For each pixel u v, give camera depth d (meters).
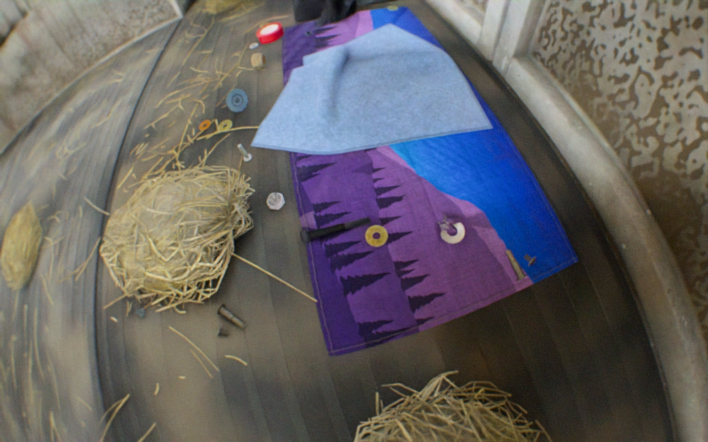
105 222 0.291
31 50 0.310
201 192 0.265
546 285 0.273
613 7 0.213
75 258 0.257
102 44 0.526
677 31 0.152
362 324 0.252
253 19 0.551
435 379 0.211
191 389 0.206
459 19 0.503
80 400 0.158
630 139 0.265
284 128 0.362
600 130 0.309
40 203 0.300
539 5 0.315
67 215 0.285
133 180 0.326
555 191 0.328
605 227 0.322
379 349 0.244
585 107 0.322
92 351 0.200
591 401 0.208
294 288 0.263
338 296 0.264
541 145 0.363
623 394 0.206
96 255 0.266
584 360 0.231
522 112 0.393
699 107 0.161
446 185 0.326
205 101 0.404
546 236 0.297
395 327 0.251
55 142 0.388
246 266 0.277
